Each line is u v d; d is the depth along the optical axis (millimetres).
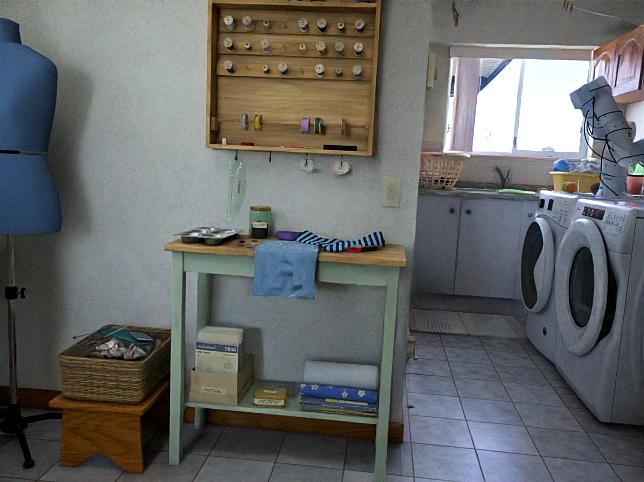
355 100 2121
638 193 3549
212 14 2064
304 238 2054
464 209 4198
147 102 2211
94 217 2298
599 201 2881
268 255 1877
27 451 2017
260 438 2266
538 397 2815
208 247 1902
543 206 3505
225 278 2276
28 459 1997
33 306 2379
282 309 2269
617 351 2483
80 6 2188
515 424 2507
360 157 2154
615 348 2482
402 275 2199
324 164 2172
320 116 2142
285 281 1884
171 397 2012
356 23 2025
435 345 3525
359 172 2162
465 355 3372
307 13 2096
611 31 4351
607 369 2499
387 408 1934
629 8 4317
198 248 1906
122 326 2286
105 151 2256
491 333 3806
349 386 2102
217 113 2182
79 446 1992
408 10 2065
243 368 2103
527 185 4692
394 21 2075
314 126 2074
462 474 2083
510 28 4422
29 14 2213
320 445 2235
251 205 2224
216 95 2169
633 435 2470
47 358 2405
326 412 2014
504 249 4208
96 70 2215
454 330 3828
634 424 2520
